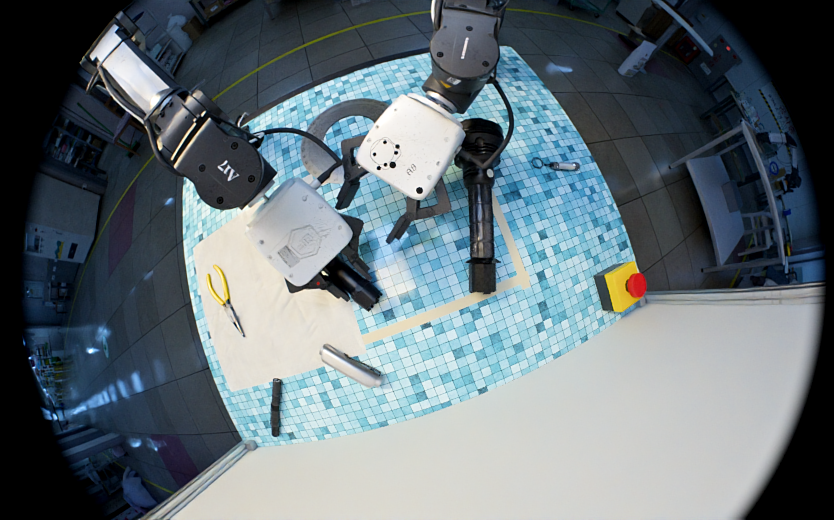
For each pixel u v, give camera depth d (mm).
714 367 109
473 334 359
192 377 1035
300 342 356
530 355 357
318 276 293
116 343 1028
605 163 1134
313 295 361
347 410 350
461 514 135
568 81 1182
